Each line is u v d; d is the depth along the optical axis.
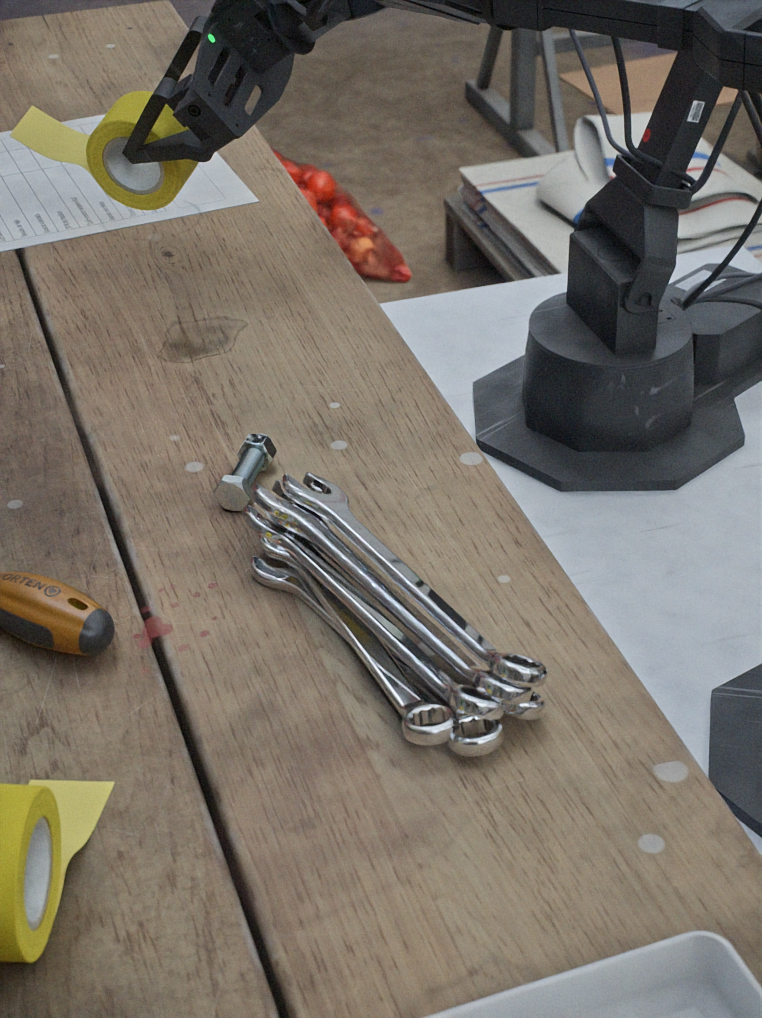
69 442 1.026
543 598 0.895
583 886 0.734
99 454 1.016
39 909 0.708
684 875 0.738
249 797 0.781
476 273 3.125
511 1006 0.655
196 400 1.062
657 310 1.287
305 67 3.970
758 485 1.300
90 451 1.029
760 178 3.223
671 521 1.265
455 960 0.703
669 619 1.172
